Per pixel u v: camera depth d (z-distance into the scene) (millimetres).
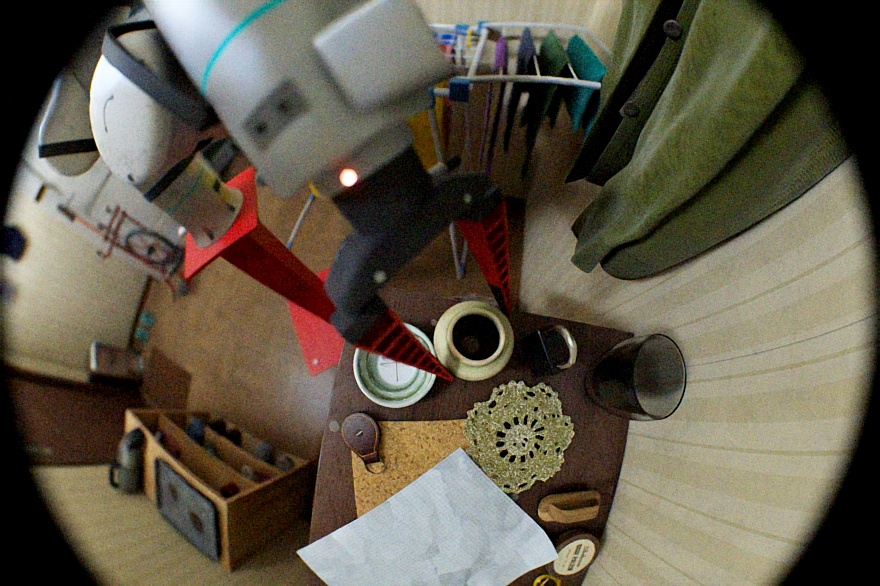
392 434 267
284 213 1352
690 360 187
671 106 87
